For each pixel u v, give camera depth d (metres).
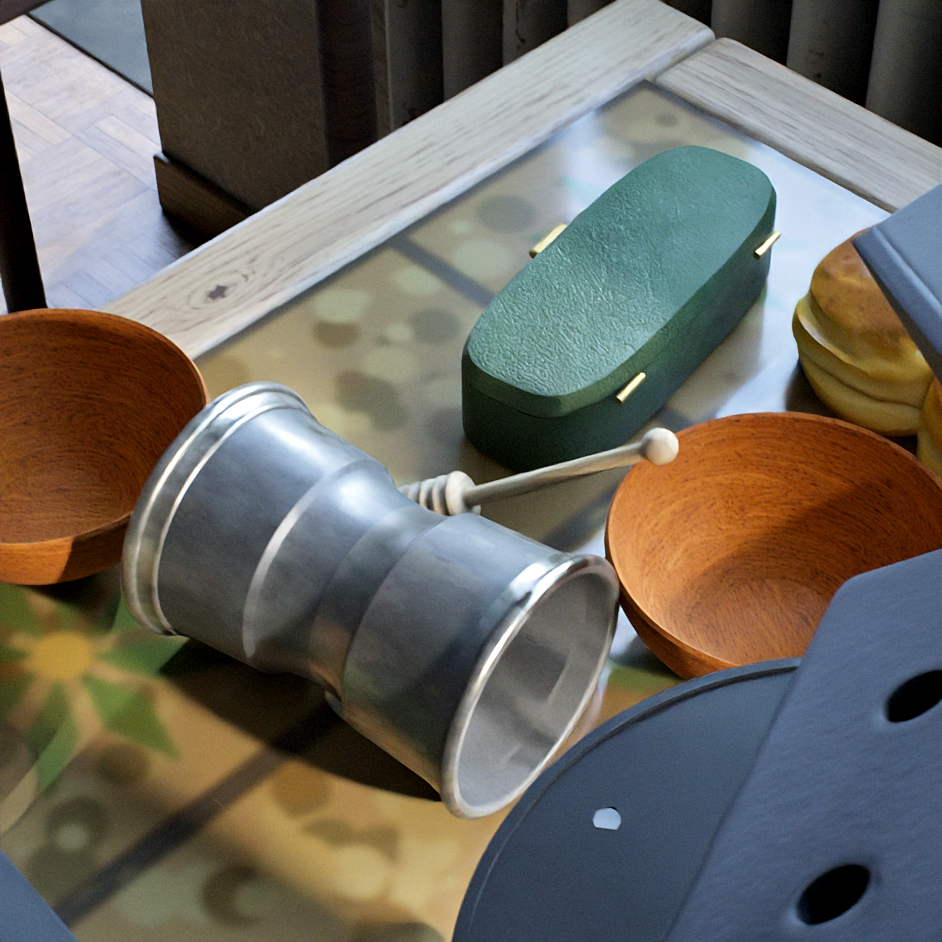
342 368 0.863
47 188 2.009
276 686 0.751
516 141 0.963
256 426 0.714
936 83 1.076
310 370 0.862
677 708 0.439
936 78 1.074
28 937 0.146
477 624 0.657
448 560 0.673
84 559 0.737
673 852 0.417
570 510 0.807
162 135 1.937
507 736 0.726
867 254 0.129
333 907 0.689
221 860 0.701
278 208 0.932
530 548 0.683
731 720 0.436
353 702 0.682
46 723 0.741
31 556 0.728
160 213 1.981
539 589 0.657
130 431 0.813
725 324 0.860
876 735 0.069
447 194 0.940
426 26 1.337
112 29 2.180
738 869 0.067
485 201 0.935
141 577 0.713
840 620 0.077
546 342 0.804
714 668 0.689
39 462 0.815
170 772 0.726
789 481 0.775
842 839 0.065
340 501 0.699
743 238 0.848
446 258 0.909
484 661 0.648
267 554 0.691
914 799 0.064
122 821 0.713
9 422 0.816
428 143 0.963
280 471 0.701
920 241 0.125
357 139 1.192
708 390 0.851
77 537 0.728
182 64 1.847
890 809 0.065
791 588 0.769
